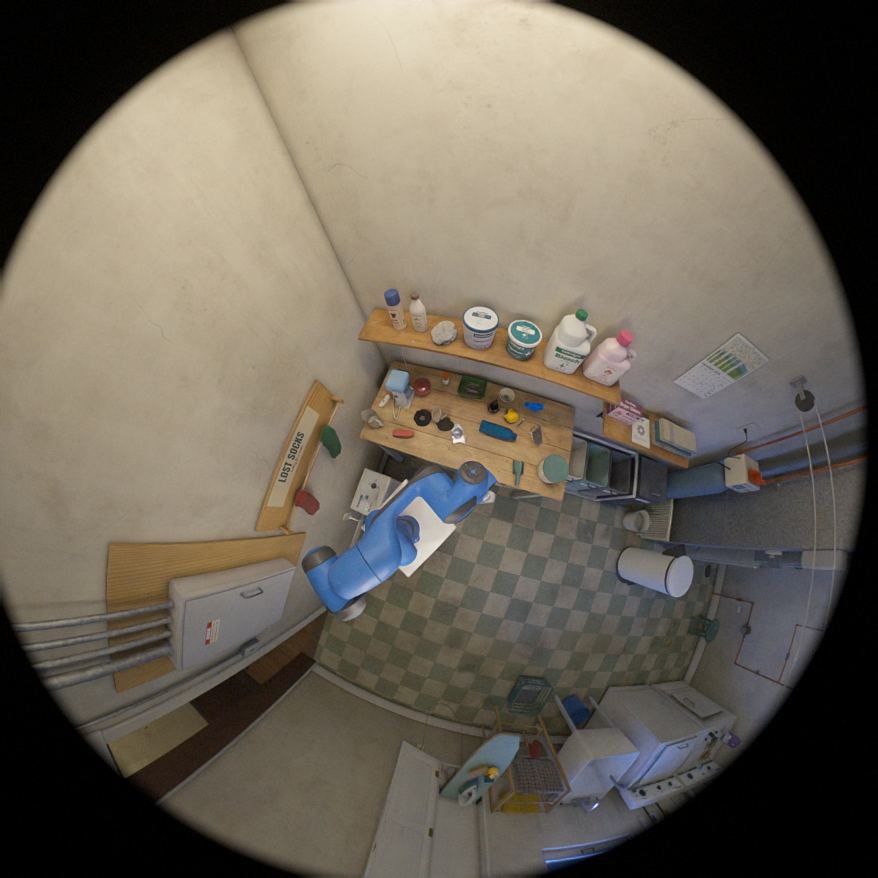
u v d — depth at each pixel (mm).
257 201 361
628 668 1088
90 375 166
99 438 207
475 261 647
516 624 1555
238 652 644
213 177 214
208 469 540
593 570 1578
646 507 1612
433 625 1665
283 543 964
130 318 219
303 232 569
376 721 1118
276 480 852
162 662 267
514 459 1179
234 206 314
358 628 1725
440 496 541
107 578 189
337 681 1471
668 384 678
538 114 163
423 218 541
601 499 1622
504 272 647
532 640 1469
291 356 777
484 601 1678
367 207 532
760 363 260
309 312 779
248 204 345
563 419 1199
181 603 353
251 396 653
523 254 552
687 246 234
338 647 1668
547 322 773
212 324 434
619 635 1273
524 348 767
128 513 283
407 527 906
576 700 1048
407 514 1138
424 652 1580
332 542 1542
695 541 941
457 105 193
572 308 655
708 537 827
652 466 1217
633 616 1304
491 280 700
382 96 185
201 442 501
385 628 1703
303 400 924
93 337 151
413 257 707
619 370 647
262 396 701
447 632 1625
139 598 266
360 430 1548
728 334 314
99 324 156
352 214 566
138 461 313
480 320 782
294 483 976
